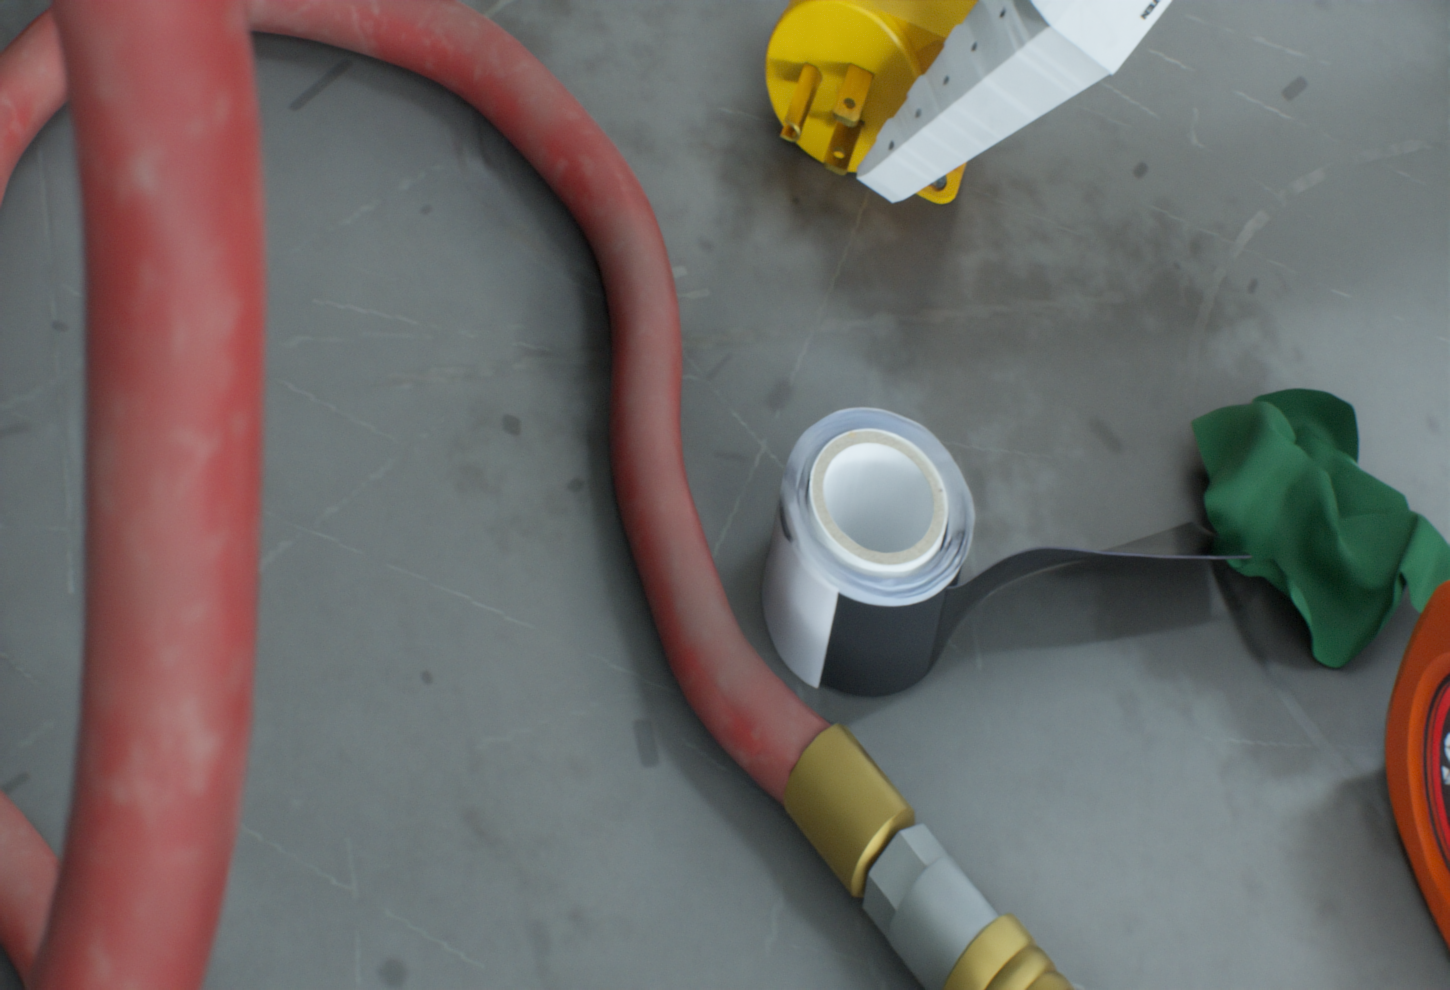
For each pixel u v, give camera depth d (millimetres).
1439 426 723
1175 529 688
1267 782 653
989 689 655
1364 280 747
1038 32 668
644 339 673
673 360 674
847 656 639
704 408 687
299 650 630
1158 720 658
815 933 612
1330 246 752
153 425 263
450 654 636
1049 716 653
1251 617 679
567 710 633
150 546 268
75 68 251
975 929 592
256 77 724
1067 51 674
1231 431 692
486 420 674
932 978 594
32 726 609
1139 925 626
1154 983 619
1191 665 668
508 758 624
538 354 688
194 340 261
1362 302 743
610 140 711
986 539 679
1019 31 673
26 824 578
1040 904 625
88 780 279
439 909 600
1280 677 670
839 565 630
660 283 684
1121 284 732
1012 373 709
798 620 640
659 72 748
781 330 705
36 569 631
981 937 588
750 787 630
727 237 719
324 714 622
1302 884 639
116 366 262
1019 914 623
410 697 628
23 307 671
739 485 676
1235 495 677
